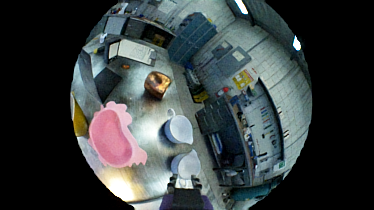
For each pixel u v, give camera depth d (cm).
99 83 11.6
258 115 120.1
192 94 210.8
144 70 30.5
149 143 18.3
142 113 21.7
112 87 16.0
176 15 116.5
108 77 15.2
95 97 9.0
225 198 61.0
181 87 195.6
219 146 137.8
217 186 89.5
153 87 22.3
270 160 65.0
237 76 160.2
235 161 135.4
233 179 116.3
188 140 22.5
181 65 256.9
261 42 100.4
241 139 90.4
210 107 142.1
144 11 68.9
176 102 35.7
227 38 175.5
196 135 146.3
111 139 9.8
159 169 15.0
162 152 19.3
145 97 25.3
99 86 11.5
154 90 22.8
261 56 110.7
